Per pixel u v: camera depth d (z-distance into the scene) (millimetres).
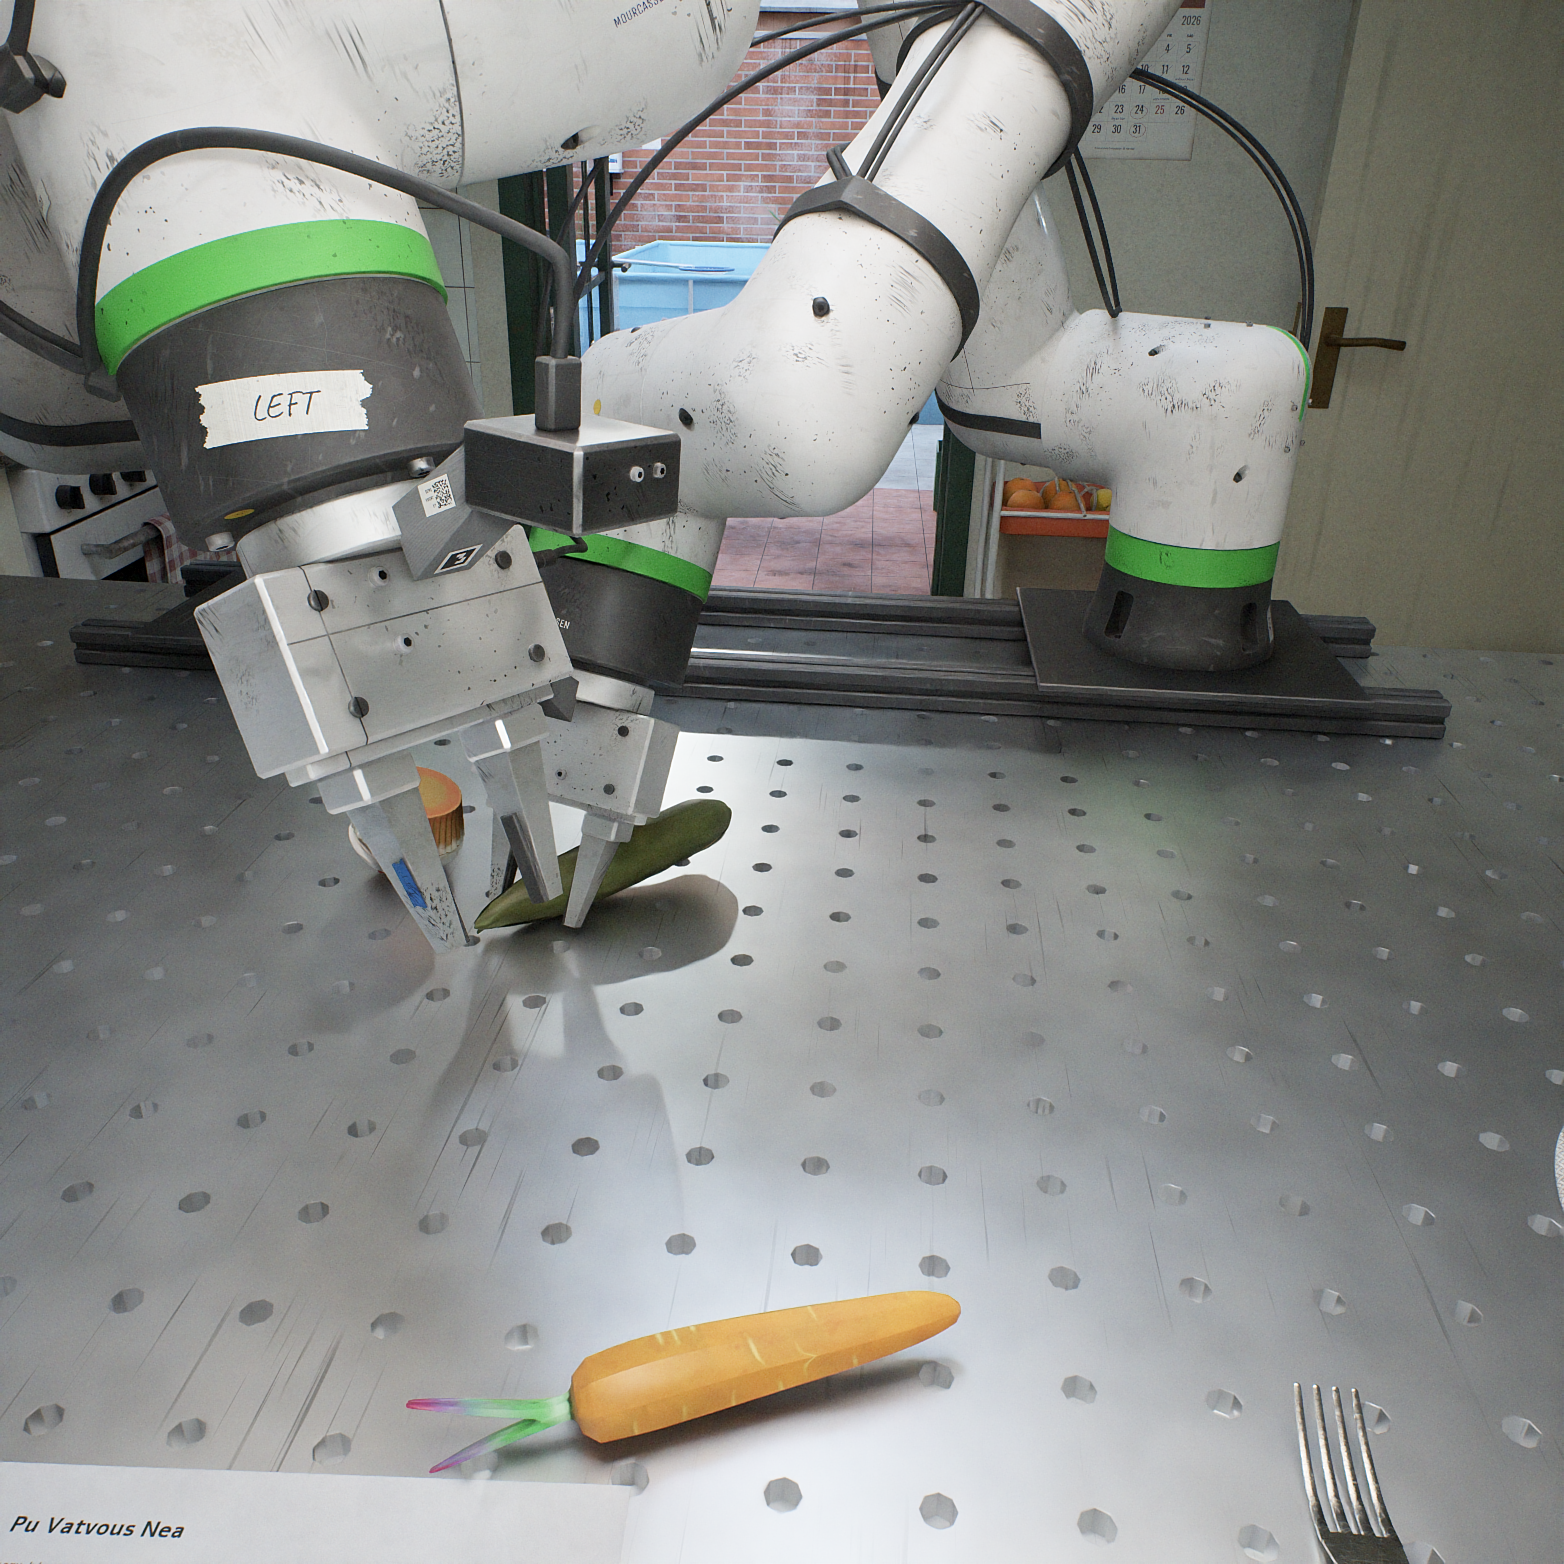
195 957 694
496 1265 506
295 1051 631
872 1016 659
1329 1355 477
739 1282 501
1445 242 2301
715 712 1015
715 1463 432
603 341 696
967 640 1180
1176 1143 578
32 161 359
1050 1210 540
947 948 718
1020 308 995
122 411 951
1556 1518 421
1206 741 984
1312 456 2474
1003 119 615
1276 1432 447
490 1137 572
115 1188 539
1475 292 2336
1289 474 984
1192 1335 483
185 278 346
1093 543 2847
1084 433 1011
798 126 9737
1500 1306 499
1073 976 696
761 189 9945
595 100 405
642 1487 436
